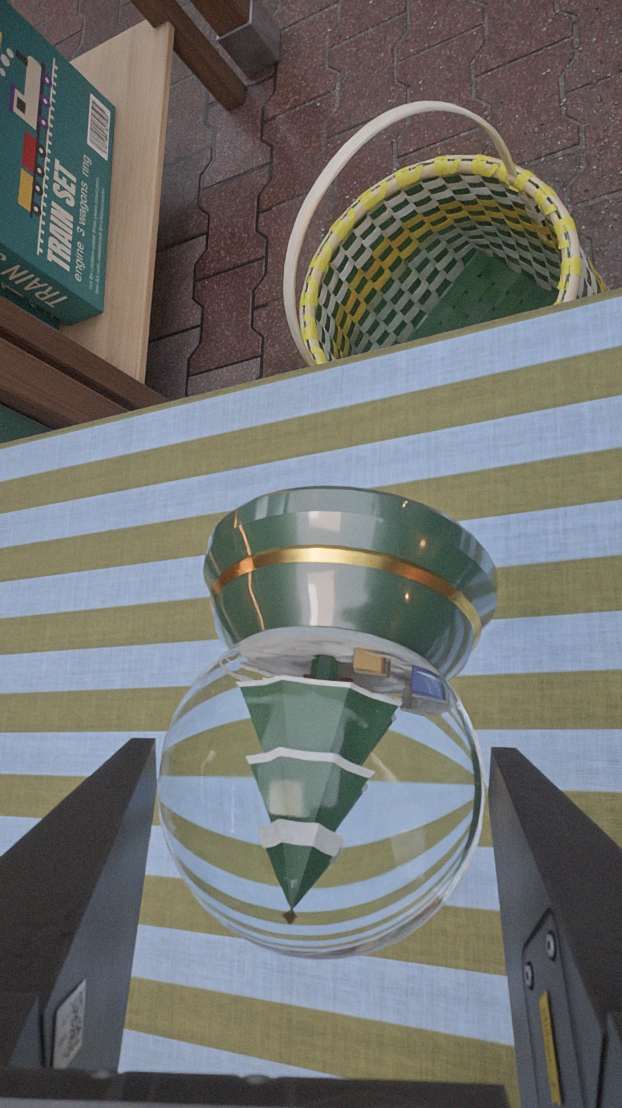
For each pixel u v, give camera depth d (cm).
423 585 18.1
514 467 43.0
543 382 43.3
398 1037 39.0
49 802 53.3
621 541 39.4
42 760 54.5
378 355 48.9
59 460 60.9
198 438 54.5
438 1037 38.1
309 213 90.0
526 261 126.7
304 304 117.4
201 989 44.7
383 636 17.9
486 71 144.3
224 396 54.3
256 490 51.1
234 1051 42.9
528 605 40.8
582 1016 11.5
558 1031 12.6
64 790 52.9
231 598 19.1
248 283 160.6
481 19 147.6
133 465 56.9
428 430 46.0
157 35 156.6
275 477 50.6
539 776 16.7
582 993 11.5
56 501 60.0
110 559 55.9
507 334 45.0
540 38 140.3
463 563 18.6
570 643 39.4
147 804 17.3
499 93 141.8
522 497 42.4
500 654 41.0
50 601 57.8
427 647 18.5
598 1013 11.0
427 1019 38.5
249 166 168.3
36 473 61.8
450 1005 38.2
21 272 134.6
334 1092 9.0
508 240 125.3
